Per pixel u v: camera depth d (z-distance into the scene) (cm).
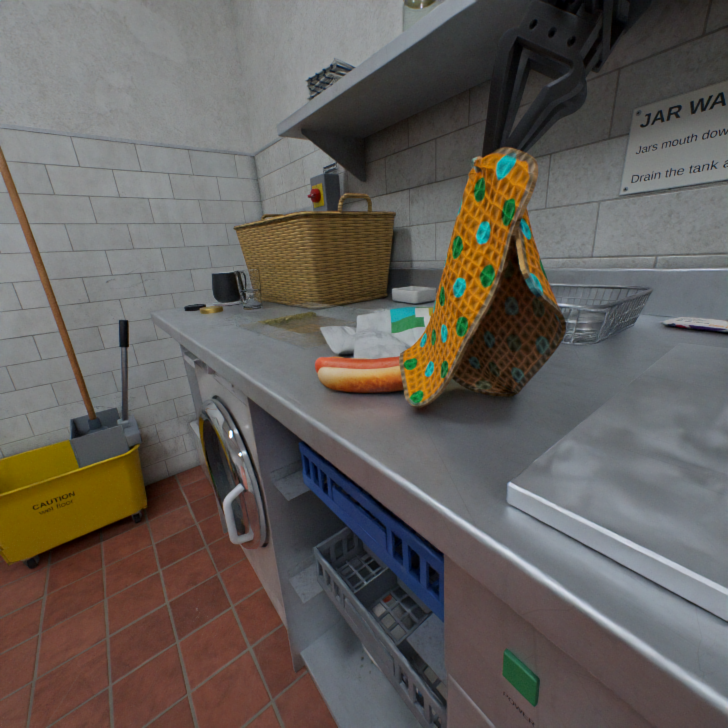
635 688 14.4
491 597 25.5
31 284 136.7
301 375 45.4
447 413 32.8
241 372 48.4
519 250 21.9
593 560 17.4
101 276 148.5
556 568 17.0
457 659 30.7
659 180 59.8
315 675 88.6
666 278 60.7
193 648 102.2
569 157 69.2
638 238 63.8
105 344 154.0
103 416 153.1
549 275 75.3
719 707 12.3
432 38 60.8
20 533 124.9
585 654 15.8
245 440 92.9
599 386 36.4
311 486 73.2
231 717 86.9
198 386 124.0
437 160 92.5
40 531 128.3
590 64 23.3
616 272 65.9
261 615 109.5
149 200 152.9
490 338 33.0
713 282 56.5
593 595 15.7
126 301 155.3
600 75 63.0
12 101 125.4
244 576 122.9
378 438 29.3
